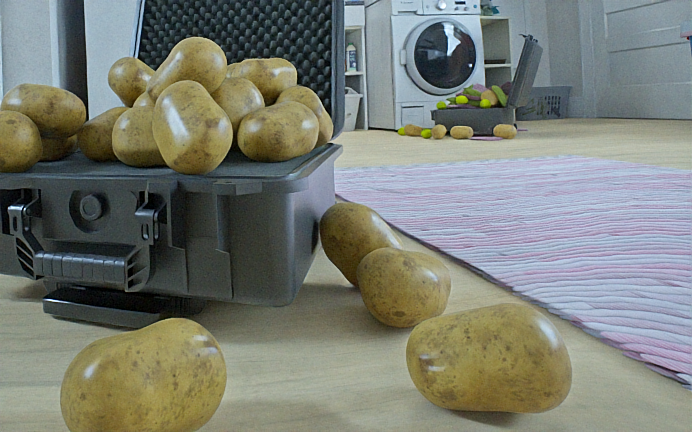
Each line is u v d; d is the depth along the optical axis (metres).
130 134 0.475
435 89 2.788
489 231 0.652
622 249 0.532
